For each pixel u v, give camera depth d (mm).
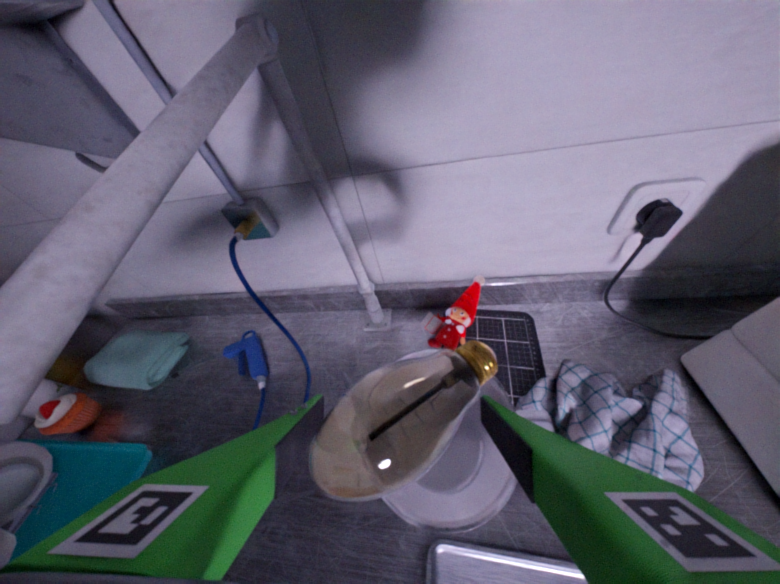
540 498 75
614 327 430
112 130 288
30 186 381
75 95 257
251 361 482
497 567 269
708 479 287
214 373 504
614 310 434
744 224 344
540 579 258
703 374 330
